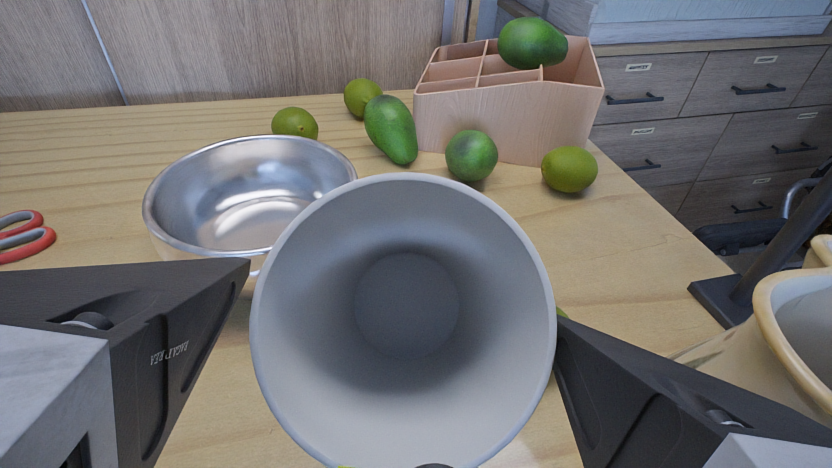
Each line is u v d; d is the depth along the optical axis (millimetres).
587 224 510
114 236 457
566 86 521
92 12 644
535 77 560
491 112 561
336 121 673
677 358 239
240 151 443
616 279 444
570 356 111
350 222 140
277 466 296
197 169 420
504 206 529
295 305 136
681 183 1512
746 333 192
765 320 167
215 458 298
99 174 538
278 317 123
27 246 424
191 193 417
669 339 391
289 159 457
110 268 85
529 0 1308
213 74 739
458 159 511
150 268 90
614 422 89
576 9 1099
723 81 1254
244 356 357
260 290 111
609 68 1130
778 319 214
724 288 426
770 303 173
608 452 89
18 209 482
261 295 111
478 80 565
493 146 518
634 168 1336
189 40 698
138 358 63
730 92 1289
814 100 1400
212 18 686
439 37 794
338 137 636
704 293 419
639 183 1451
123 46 681
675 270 458
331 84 800
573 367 109
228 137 620
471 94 551
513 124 565
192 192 418
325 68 779
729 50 1189
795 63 1278
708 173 1506
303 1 702
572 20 1120
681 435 72
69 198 500
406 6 745
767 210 1747
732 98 1306
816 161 1615
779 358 157
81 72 719
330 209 120
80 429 50
